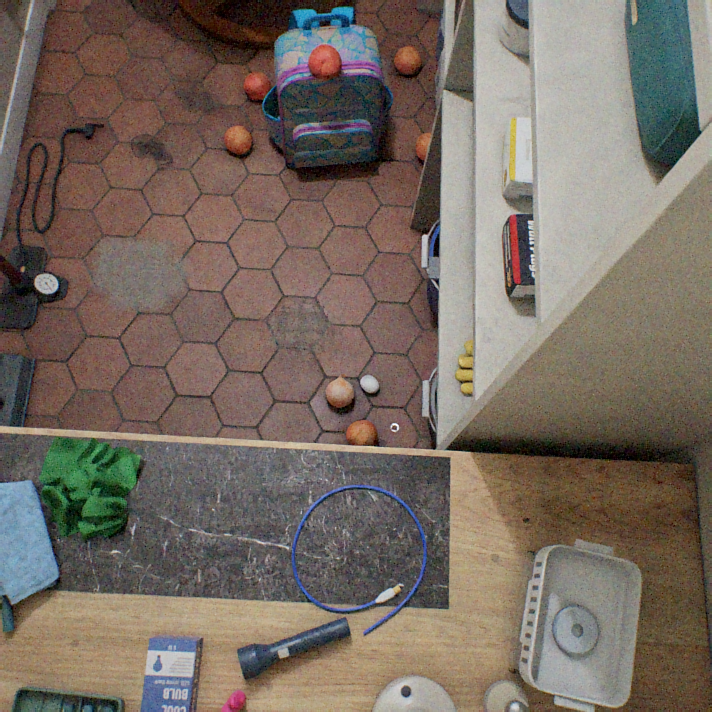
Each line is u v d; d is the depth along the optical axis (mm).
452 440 1196
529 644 936
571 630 967
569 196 756
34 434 1097
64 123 2272
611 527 1097
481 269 1099
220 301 2126
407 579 1061
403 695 983
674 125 695
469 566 1071
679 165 431
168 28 2389
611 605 988
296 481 1095
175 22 2397
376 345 2109
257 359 2081
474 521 1090
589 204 754
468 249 1482
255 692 1011
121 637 1023
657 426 1018
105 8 2401
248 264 2163
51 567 1024
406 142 2306
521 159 1097
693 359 724
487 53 1211
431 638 1041
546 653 967
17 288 2054
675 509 1109
